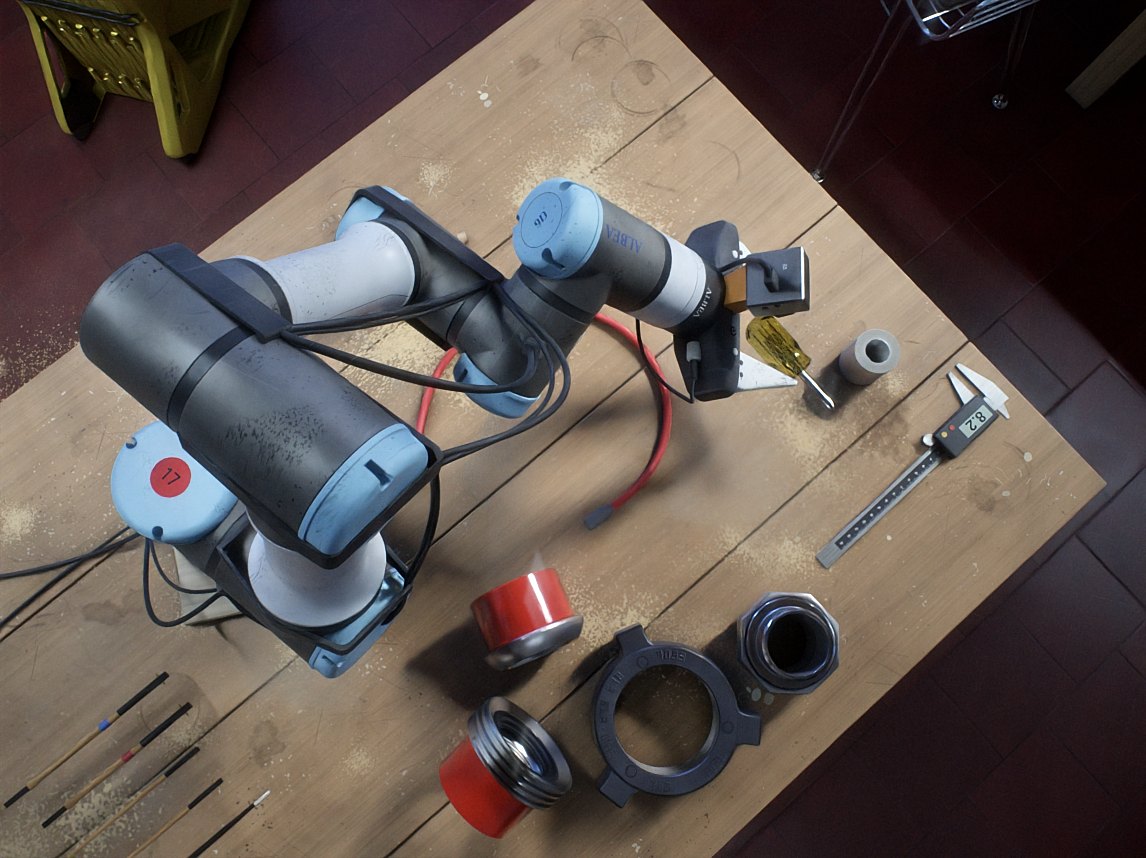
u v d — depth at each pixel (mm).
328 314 525
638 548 824
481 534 825
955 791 1603
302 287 502
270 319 433
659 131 901
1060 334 1763
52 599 812
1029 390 1742
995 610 1663
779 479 837
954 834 1590
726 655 807
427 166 892
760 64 1866
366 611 610
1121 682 1641
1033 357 1754
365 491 404
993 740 1620
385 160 893
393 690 799
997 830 1592
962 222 1805
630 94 909
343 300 533
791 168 895
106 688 796
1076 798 1603
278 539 461
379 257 566
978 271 1786
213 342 416
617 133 901
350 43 1865
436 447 458
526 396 612
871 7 1893
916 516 832
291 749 788
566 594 768
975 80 1864
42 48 1633
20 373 1728
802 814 1594
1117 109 1855
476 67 913
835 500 834
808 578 821
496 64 913
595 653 806
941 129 1842
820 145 1833
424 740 791
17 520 823
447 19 1878
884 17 1889
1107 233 1804
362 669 802
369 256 559
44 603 810
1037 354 1755
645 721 796
